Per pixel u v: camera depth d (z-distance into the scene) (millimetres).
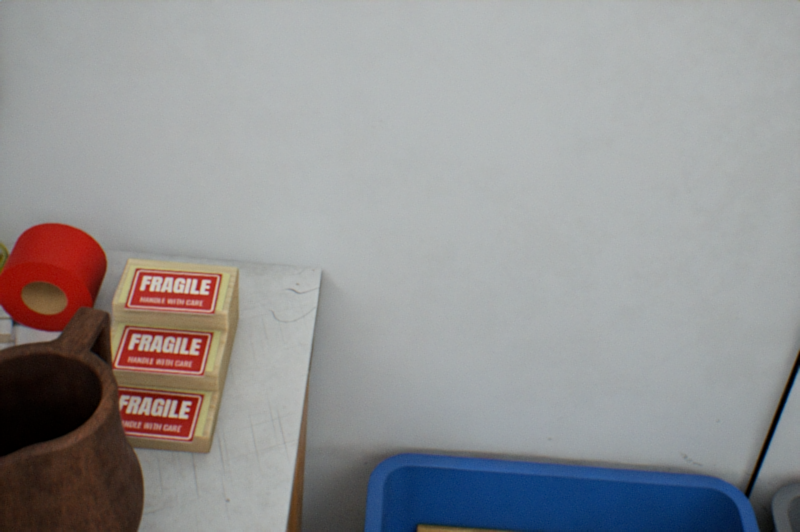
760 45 997
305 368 1041
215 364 975
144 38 997
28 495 738
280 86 1025
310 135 1056
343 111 1040
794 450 1310
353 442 1306
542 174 1081
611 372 1237
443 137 1056
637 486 1286
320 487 1353
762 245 1131
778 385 1247
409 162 1073
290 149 1065
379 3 975
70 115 1044
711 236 1124
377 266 1149
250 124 1049
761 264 1145
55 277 1004
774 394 1256
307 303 1108
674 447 1308
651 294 1170
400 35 993
